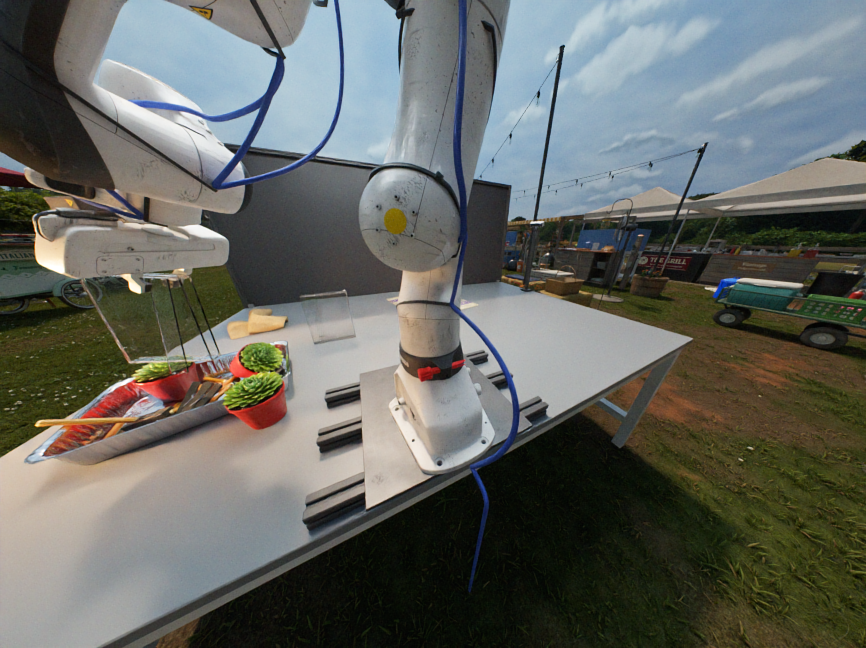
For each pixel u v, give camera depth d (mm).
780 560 631
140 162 187
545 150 1894
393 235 165
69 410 1178
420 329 283
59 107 145
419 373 281
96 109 156
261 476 291
